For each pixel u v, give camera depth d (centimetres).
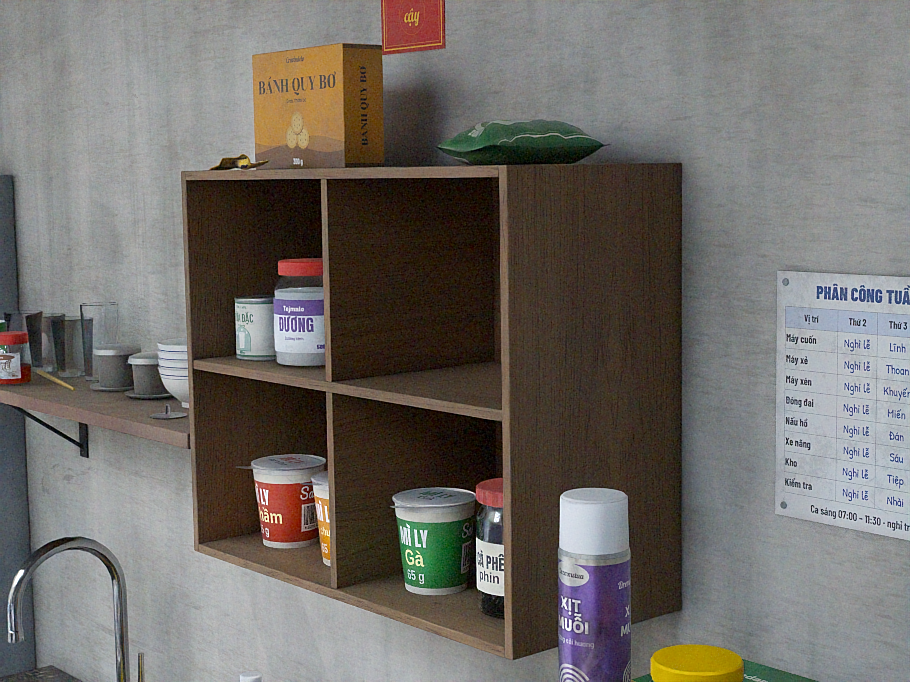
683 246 165.1
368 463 177.7
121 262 262.0
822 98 149.8
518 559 152.5
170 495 255.9
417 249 180.1
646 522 164.7
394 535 181.1
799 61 151.5
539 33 179.2
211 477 199.3
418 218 179.8
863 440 149.2
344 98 182.5
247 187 199.6
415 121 198.1
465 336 186.1
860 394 149.0
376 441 178.2
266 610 235.9
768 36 154.1
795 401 155.1
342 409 174.6
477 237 186.2
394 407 179.6
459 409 156.2
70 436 282.7
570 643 136.6
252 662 240.4
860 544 150.9
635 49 168.0
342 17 208.2
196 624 252.9
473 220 185.5
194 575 252.0
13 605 243.9
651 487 164.8
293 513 194.6
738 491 162.1
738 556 162.9
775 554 159.1
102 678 281.1
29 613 300.9
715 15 159.1
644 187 160.5
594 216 155.9
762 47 154.8
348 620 219.3
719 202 160.8
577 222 154.4
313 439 209.7
